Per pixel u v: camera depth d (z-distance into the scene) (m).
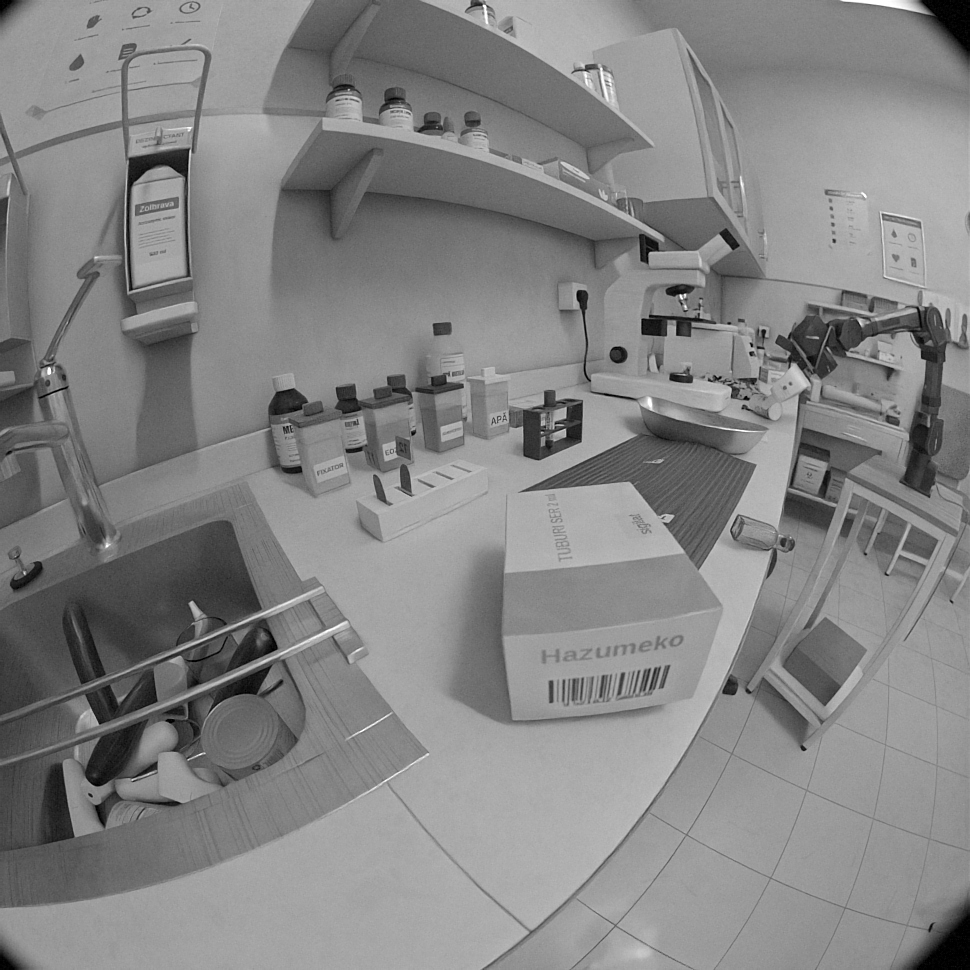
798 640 0.857
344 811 0.114
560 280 0.861
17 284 0.174
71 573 0.258
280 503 0.406
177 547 0.346
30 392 0.250
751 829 0.476
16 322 0.186
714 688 0.152
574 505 0.224
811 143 0.932
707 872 0.419
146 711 0.129
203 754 0.264
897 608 0.896
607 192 0.637
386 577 0.273
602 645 0.127
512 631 0.131
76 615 0.243
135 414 0.377
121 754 0.185
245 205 0.380
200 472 0.452
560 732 0.149
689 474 0.398
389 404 0.435
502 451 0.516
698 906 0.343
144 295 0.309
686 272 0.628
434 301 0.650
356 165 0.374
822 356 0.477
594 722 0.151
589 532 0.190
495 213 0.670
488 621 0.226
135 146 0.193
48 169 0.143
